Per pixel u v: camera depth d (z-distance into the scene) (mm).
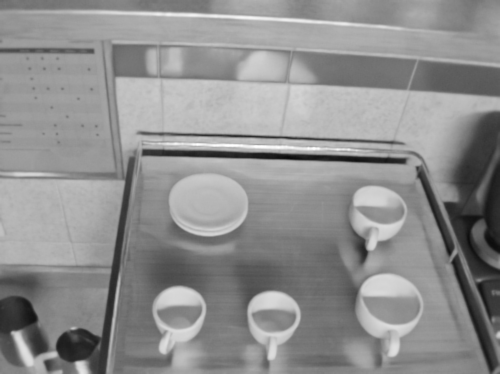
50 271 1130
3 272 1126
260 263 727
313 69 820
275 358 628
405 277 730
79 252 1117
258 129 902
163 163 851
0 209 1011
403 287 666
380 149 861
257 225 775
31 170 935
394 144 939
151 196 798
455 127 916
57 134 880
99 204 1015
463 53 488
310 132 912
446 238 787
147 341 629
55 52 767
